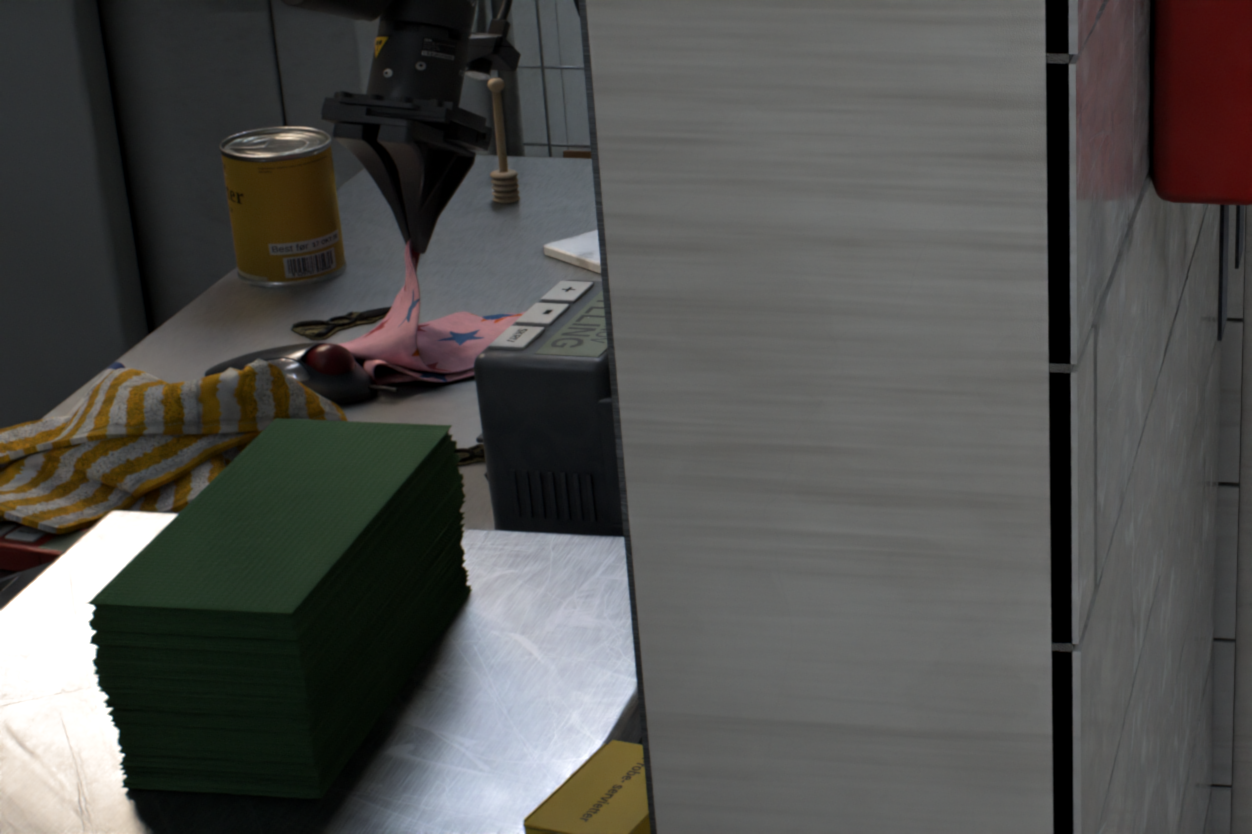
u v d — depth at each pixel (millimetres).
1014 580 774
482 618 1249
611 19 716
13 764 1119
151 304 2681
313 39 2541
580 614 1254
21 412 2674
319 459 1197
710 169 730
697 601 789
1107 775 875
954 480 762
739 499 773
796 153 726
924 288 738
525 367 1416
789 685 797
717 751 810
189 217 2635
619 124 728
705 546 780
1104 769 865
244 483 1172
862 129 721
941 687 792
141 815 1081
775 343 750
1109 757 879
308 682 1072
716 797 817
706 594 787
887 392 753
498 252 1954
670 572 786
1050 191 722
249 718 1080
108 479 1503
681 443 767
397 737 1143
